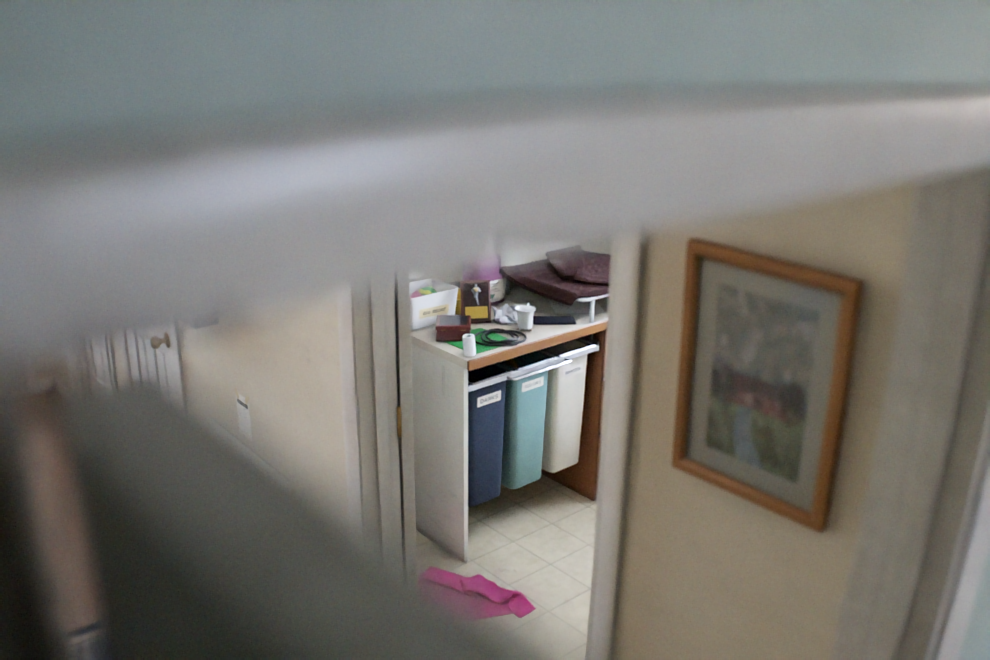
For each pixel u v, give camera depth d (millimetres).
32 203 217
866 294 1226
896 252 1177
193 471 199
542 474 4431
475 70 321
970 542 912
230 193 254
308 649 143
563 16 342
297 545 172
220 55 257
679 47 391
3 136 222
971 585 946
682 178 395
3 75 217
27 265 222
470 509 4109
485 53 322
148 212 240
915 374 910
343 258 293
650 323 1550
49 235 223
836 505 1331
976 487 889
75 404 231
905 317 906
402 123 289
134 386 243
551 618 3350
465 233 324
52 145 231
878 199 1181
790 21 444
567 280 3960
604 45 360
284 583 160
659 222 399
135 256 243
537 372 3649
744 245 1369
